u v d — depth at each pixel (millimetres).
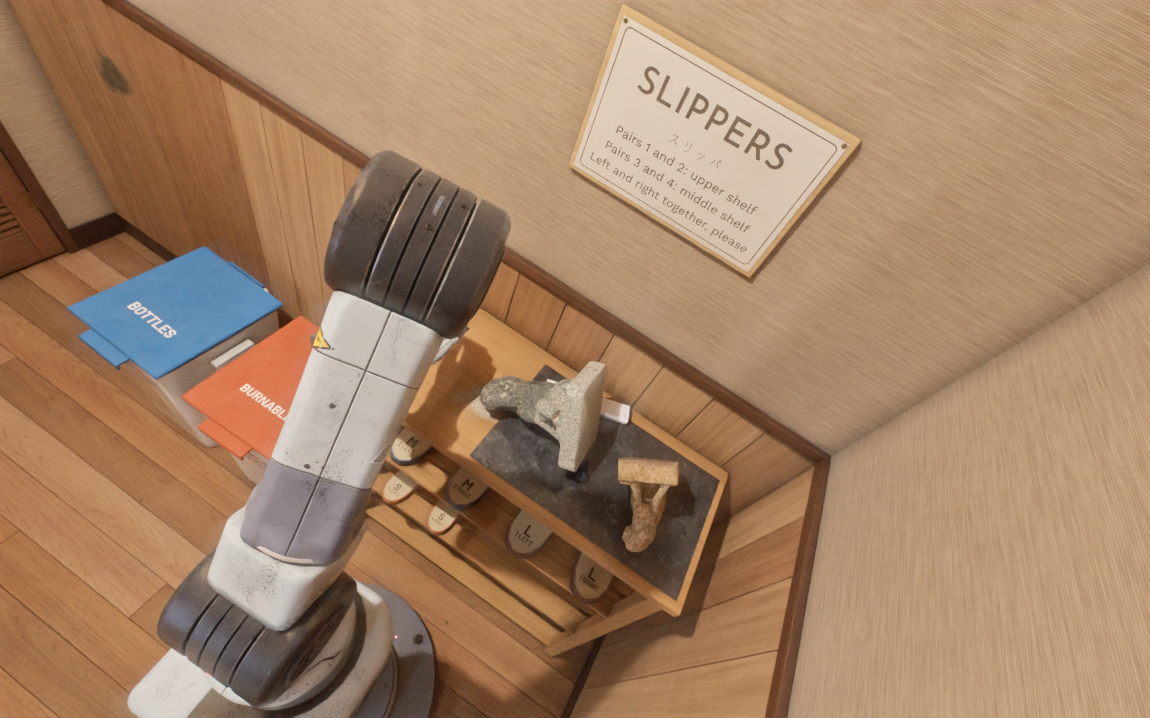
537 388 844
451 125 796
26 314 1485
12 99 1312
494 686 1288
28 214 1486
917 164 531
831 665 552
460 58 715
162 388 1138
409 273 294
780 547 793
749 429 879
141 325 1119
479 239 302
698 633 872
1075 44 426
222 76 969
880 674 487
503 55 681
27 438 1300
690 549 849
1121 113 438
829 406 776
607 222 766
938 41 466
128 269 1673
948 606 464
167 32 969
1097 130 451
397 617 1274
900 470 648
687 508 895
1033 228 517
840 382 740
